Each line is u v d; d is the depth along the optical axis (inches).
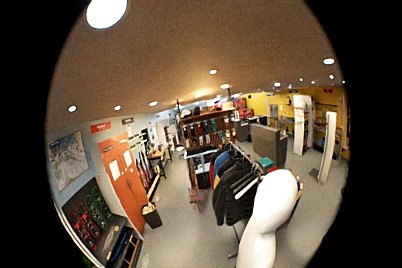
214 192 36.91
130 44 13.89
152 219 65.10
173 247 50.59
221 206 35.22
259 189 11.16
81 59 5.79
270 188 9.07
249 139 202.05
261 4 7.08
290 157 101.87
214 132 119.67
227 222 37.82
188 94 103.07
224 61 37.59
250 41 21.53
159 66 30.17
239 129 210.17
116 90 30.90
